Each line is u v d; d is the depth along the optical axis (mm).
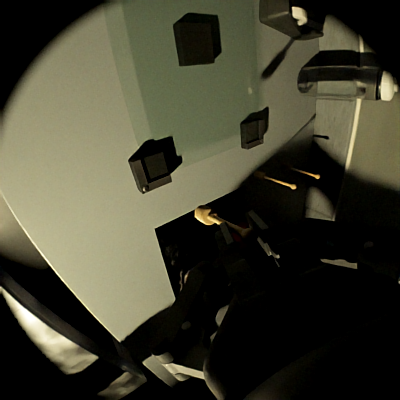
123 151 280
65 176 244
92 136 248
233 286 89
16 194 212
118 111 257
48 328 296
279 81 430
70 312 1153
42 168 223
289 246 98
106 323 368
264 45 366
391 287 61
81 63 208
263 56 375
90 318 1139
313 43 460
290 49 415
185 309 93
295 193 677
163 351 75
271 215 624
